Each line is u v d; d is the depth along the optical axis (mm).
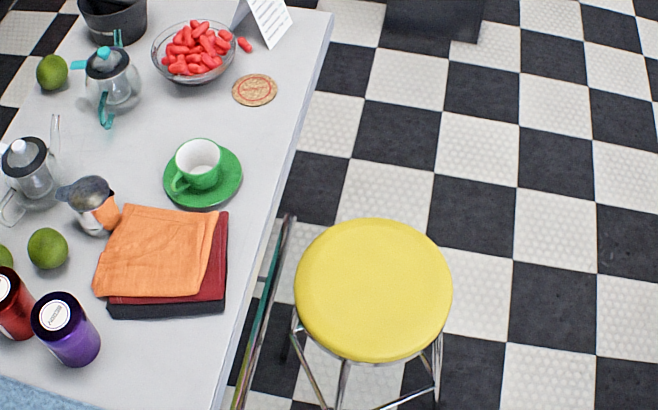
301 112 1266
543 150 2420
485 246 2180
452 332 2004
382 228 1427
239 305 1033
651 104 2585
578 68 2686
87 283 1046
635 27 2877
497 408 1864
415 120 2488
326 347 1311
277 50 1360
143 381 955
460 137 2445
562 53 2736
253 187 1161
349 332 1290
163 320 1014
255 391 1888
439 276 1364
